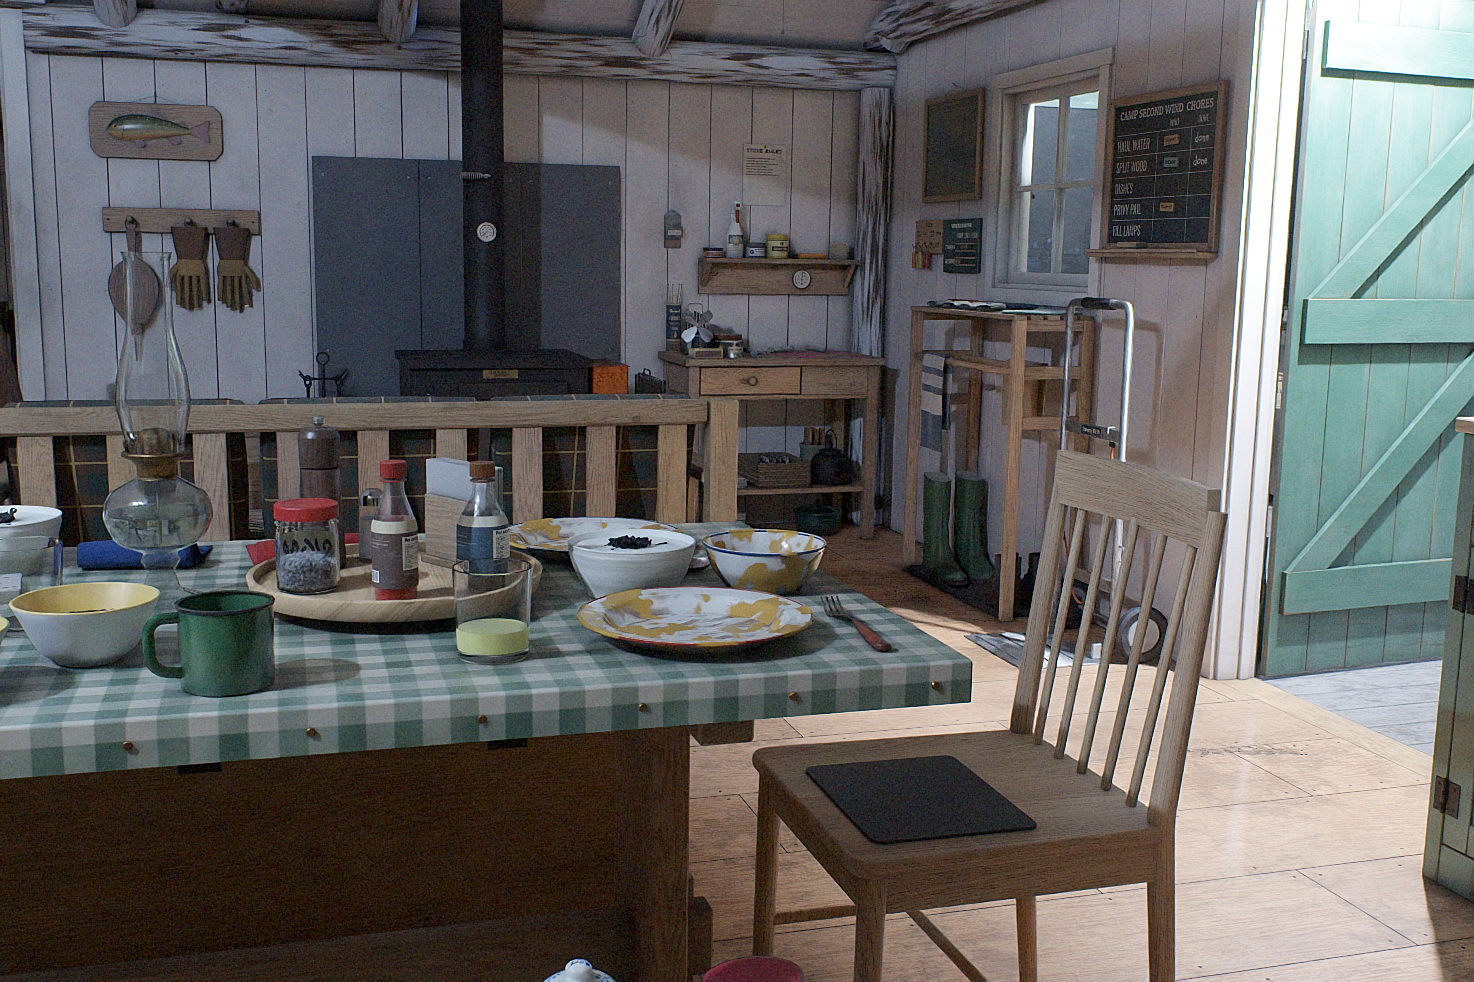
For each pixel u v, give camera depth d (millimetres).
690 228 6069
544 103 5818
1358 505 4097
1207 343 4082
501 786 2278
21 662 1417
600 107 5884
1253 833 2993
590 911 1846
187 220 5410
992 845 1759
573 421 3496
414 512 3546
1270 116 3851
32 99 5293
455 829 2267
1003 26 5172
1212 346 4060
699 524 2201
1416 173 4013
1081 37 4673
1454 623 2704
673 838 1733
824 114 6158
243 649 1317
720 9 5764
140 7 5342
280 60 5435
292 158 5580
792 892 2680
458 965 1776
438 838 2262
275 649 1478
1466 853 2695
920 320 5304
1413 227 4015
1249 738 3592
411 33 5485
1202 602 1792
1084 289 4701
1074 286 4794
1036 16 4945
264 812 2178
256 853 2184
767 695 1423
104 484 3301
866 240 6182
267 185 5569
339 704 1306
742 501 6325
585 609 1566
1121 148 4447
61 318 5435
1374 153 3948
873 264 6190
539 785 2295
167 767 2127
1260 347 3955
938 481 5262
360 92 5613
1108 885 1822
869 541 6005
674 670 1427
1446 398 4157
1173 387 4245
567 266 5916
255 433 5675
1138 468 1959
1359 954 2475
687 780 1727
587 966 1222
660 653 1487
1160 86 4262
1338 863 2850
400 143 5685
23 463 3173
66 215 5386
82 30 5191
